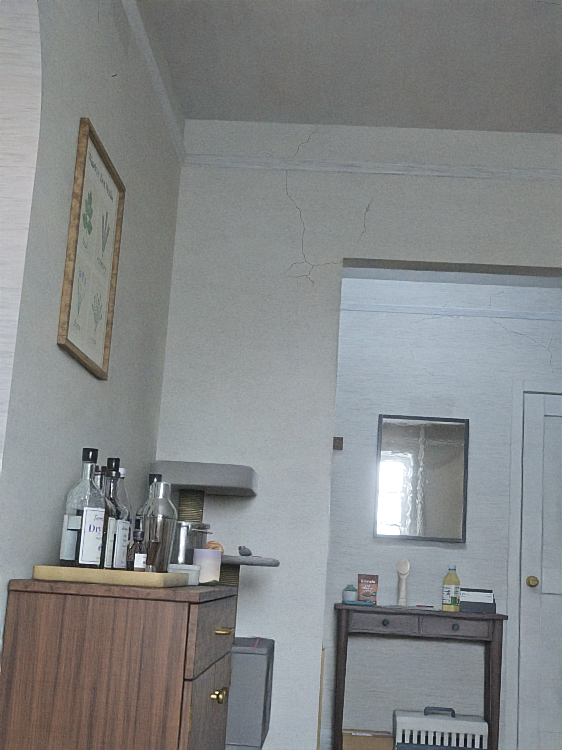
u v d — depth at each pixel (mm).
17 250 2040
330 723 5380
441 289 5790
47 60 2112
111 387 2870
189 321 3734
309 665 3488
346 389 5709
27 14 2038
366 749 5095
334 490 5607
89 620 1996
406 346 5738
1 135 2086
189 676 1968
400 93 3565
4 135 2086
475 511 5550
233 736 2987
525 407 5643
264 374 3684
